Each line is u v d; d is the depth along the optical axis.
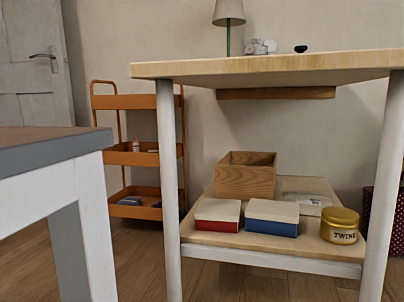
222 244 0.859
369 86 1.373
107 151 1.418
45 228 1.657
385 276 1.163
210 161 1.681
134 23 1.604
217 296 1.063
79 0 1.657
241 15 1.285
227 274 1.195
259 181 1.148
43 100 1.676
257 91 1.487
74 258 0.291
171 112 0.747
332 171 1.512
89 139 0.267
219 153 1.655
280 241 0.849
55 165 0.239
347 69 0.559
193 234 0.903
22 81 1.667
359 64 0.550
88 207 0.285
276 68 0.591
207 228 0.919
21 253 1.388
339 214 0.837
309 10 1.363
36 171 0.220
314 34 1.382
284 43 1.426
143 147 1.722
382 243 0.672
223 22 1.417
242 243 0.842
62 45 1.555
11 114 1.747
